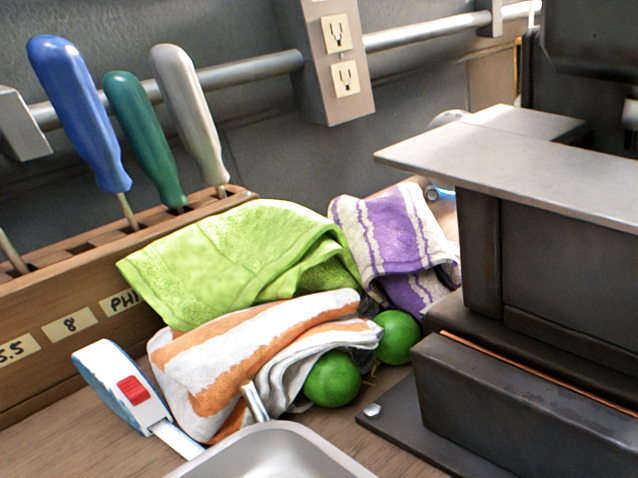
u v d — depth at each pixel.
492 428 0.323
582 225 0.256
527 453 0.318
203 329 0.352
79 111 0.339
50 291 0.371
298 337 0.369
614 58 0.230
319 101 0.541
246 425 0.366
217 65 0.465
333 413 0.395
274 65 0.498
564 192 0.224
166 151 0.408
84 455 0.365
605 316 0.282
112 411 0.397
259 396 0.353
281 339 0.355
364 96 0.574
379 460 0.363
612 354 0.295
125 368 0.351
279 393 0.365
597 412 0.283
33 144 0.379
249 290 0.377
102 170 0.371
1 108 0.358
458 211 0.295
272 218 0.431
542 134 0.279
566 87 0.295
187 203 0.453
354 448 0.370
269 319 0.356
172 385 0.382
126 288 0.411
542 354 0.315
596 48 0.232
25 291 0.359
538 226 0.270
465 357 0.316
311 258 0.385
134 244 0.403
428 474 0.354
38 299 0.367
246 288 0.376
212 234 0.433
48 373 0.391
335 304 0.384
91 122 0.346
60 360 0.394
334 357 0.373
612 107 0.288
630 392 0.292
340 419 0.391
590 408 0.285
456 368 0.310
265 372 0.350
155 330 0.443
